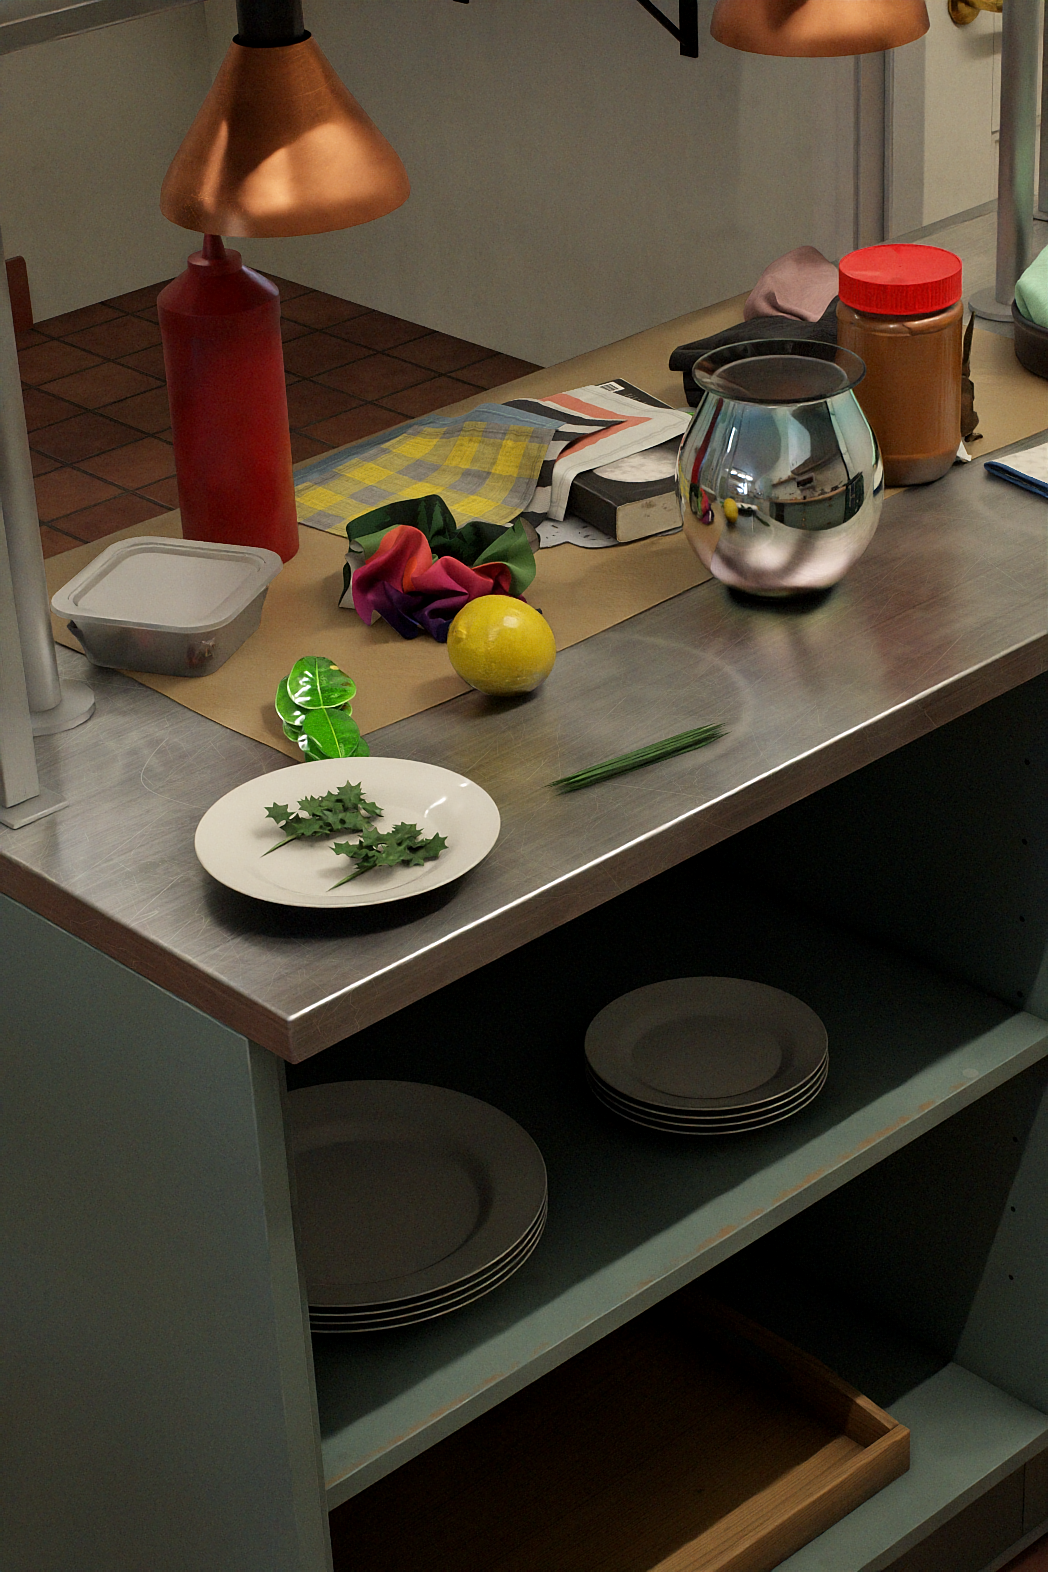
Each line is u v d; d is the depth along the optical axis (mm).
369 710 1961
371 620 2058
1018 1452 2453
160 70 5294
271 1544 1886
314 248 5328
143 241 5382
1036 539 2141
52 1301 1989
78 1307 1965
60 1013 1843
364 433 4790
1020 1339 2479
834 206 4400
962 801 2312
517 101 4824
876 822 2389
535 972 2419
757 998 2307
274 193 1914
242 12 1919
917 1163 2495
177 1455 1936
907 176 3230
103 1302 1937
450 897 1758
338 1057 2327
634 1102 2203
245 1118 1727
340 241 5269
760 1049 2264
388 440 2328
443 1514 2408
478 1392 1986
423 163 5040
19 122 5135
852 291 2171
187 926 1743
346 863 1783
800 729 1915
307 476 2277
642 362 2454
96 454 4764
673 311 4735
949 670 1975
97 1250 1917
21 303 5231
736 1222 2129
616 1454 2459
